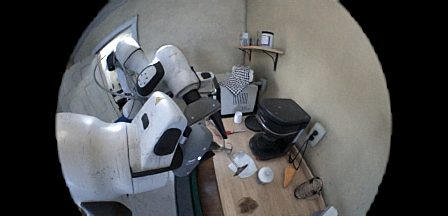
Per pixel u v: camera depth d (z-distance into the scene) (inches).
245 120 29.45
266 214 11.70
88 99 14.74
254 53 33.24
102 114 28.43
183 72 8.37
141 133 2.91
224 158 21.13
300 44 12.61
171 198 15.04
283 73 21.99
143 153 2.57
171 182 17.79
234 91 26.56
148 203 12.76
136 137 2.77
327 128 11.99
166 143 3.08
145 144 2.67
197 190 38.36
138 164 2.42
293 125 13.12
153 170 2.77
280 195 14.08
